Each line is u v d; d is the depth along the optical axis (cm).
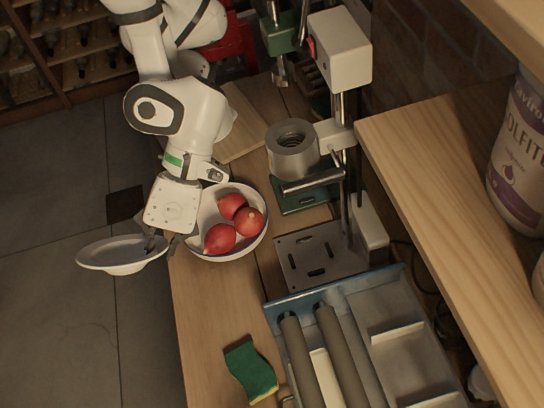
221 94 89.3
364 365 94.8
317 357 95.1
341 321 100.9
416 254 108.7
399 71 107.7
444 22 82.0
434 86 93.0
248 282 111.1
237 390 97.0
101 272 228.8
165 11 111.5
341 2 87.7
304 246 113.1
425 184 56.4
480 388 82.6
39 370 203.6
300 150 78.4
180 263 117.2
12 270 237.9
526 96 41.2
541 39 24.0
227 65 227.4
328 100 139.8
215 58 174.5
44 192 266.9
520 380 42.2
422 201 55.0
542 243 49.6
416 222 53.5
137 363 198.9
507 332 44.9
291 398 90.9
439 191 55.5
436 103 63.9
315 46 70.0
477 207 53.4
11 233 252.7
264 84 152.7
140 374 195.8
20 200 266.2
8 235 252.2
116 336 207.6
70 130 295.4
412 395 82.3
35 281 231.7
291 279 108.5
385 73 117.3
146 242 98.4
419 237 52.3
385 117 63.8
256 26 250.8
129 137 283.2
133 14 87.2
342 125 80.5
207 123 89.0
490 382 43.8
